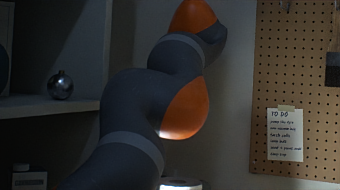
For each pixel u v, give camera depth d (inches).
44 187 49.92
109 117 46.03
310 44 66.10
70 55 53.98
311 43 66.06
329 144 64.69
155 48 56.48
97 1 53.05
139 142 43.10
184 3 63.19
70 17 54.19
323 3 65.72
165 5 74.98
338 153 64.25
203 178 71.68
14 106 42.90
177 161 73.23
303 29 66.51
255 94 68.48
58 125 54.16
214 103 71.56
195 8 62.60
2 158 56.68
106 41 52.81
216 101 71.46
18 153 55.91
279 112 67.16
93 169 40.56
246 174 69.44
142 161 42.12
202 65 57.08
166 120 48.66
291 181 67.19
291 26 67.10
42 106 45.53
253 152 68.24
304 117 65.98
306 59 66.21
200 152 72.01
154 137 44.66
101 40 52.67
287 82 66.98
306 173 65.58
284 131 66.82
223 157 70.74
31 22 56.03
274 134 67.28
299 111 66.22
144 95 48.42
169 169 72.35
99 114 48.54
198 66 54.67
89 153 52.62
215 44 61.29
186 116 48.87
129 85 48.68
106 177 40.40
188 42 56.68
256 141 68.16
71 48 53.97
